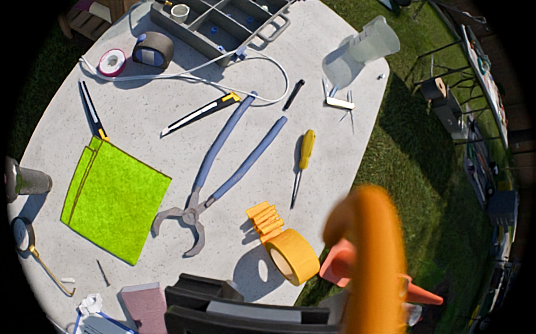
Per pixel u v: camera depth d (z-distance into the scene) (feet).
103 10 2.264
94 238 0.988
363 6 5.700
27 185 0.609
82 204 0.975
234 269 1.319
